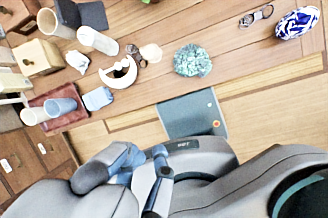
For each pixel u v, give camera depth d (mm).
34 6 394
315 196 109
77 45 431
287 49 351
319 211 106
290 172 128
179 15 369
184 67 347
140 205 268
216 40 370
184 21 371
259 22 346
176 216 174
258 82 1036
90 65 441
